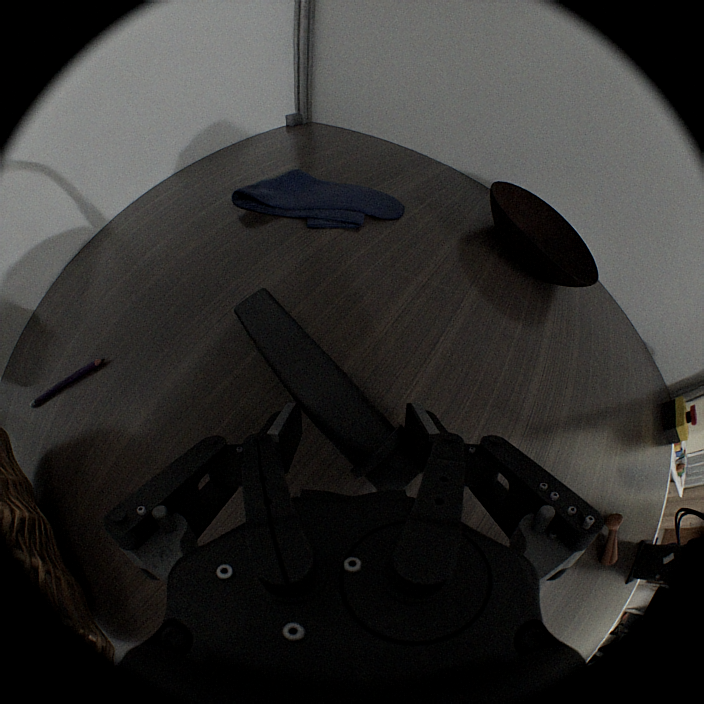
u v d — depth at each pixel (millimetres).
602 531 95
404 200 241
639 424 147
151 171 225
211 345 151
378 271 189
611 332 203
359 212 209
